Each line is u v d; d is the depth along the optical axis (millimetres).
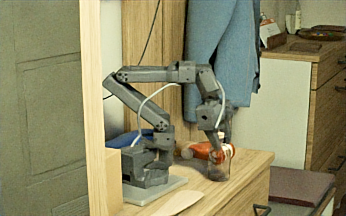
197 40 1566
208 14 1539
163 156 1122
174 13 1580
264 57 1954
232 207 1139
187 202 1016
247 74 1577
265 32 2020
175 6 1579
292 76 1937
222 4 1521
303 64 1910
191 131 1777
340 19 2605
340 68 2226
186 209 1014
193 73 1056
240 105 1601
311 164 2006
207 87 1056
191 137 1783
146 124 1528
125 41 1401
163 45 1550
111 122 1417
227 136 1139
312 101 1934
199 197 1040
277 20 2429
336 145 2358
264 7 2267
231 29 1558
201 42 1559
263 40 1977
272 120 2007
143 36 1454
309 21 2666
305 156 2000
